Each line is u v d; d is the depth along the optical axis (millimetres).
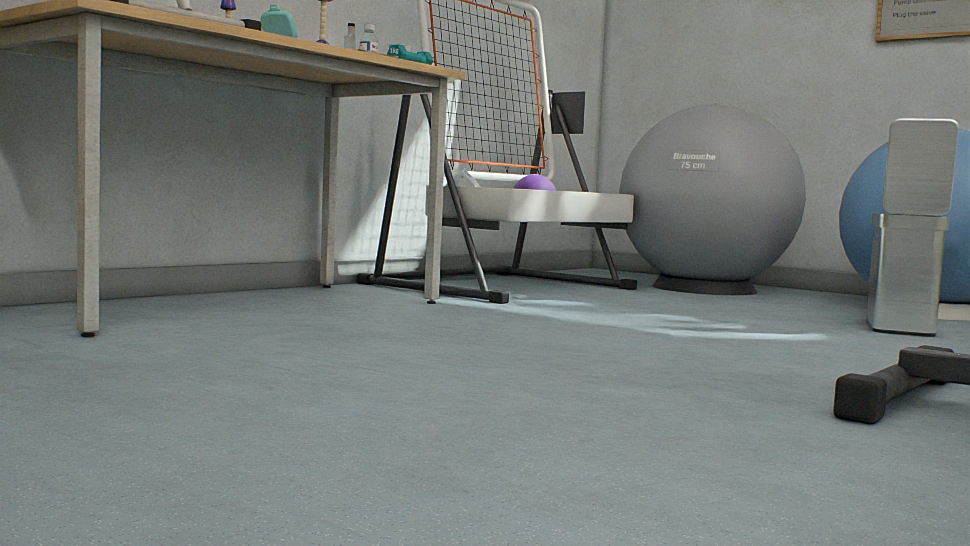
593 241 4720
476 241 3993
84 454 1191
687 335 2486
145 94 2735
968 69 3586
